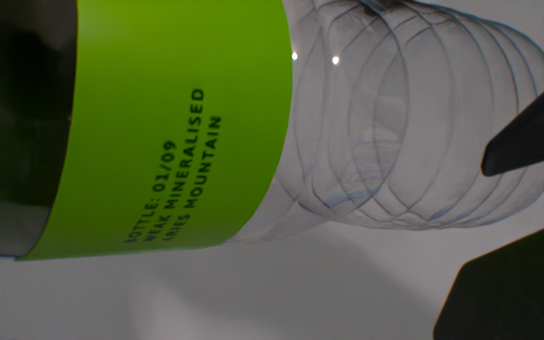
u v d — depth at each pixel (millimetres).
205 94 98
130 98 91
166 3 95
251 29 105
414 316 467
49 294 388
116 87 89
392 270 489
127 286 409
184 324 405
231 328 414
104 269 411
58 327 376
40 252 101
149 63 92
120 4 90
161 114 94
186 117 97
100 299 397
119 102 90
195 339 400
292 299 443
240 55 102
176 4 96
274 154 111
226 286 433
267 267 454
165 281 420
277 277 451
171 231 111
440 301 484
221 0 102
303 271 461
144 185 98
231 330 413
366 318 452
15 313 373
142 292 410
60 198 91
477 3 831
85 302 392
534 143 143
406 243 511
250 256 455
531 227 574
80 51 85
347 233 498
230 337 409
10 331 365
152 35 92
